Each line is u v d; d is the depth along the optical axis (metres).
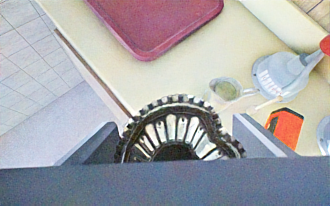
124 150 0.089
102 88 0.729
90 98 1.319
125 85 0.439
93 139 0.083
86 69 0.735
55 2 0.479
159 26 0.480
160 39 0.469
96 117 1.286
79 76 1.271
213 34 0.525
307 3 0.468
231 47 0.521
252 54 0.525
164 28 0.481
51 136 1.205
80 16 0.478
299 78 0.339
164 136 0.082
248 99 0.478
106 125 0.101
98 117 1.288
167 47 0.443
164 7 0.502
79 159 0.067
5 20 0.662
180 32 0.462
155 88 0.448
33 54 0.858
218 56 0.505
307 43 0.509
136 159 0.087
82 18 0.477
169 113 0.085
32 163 1.143
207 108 0.083
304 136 0.471
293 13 0.489
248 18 0.565
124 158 0.091
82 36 0.461
